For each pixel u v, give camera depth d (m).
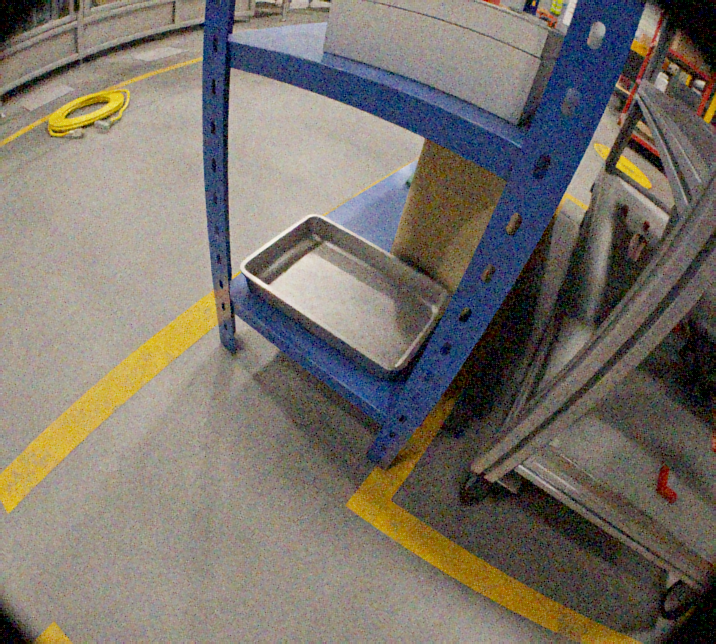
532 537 0.567
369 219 0.772
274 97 1.451
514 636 0.452
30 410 0.548
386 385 0.551
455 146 0.257
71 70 1.717
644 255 0.745
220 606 0.443
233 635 0.418
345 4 0.255
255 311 0.593
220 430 0.614
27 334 0.637
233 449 0.598
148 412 0.606
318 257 0.678
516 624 0.466
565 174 0.215
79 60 1.777
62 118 1.172
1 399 0.541
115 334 0.682
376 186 0.853
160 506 0.517
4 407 0.534
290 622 0.446
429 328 0.566
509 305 0.897
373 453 0.602
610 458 0.411
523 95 0.234
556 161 0.214
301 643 0.428
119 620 0.386
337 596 0.482
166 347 0.687
